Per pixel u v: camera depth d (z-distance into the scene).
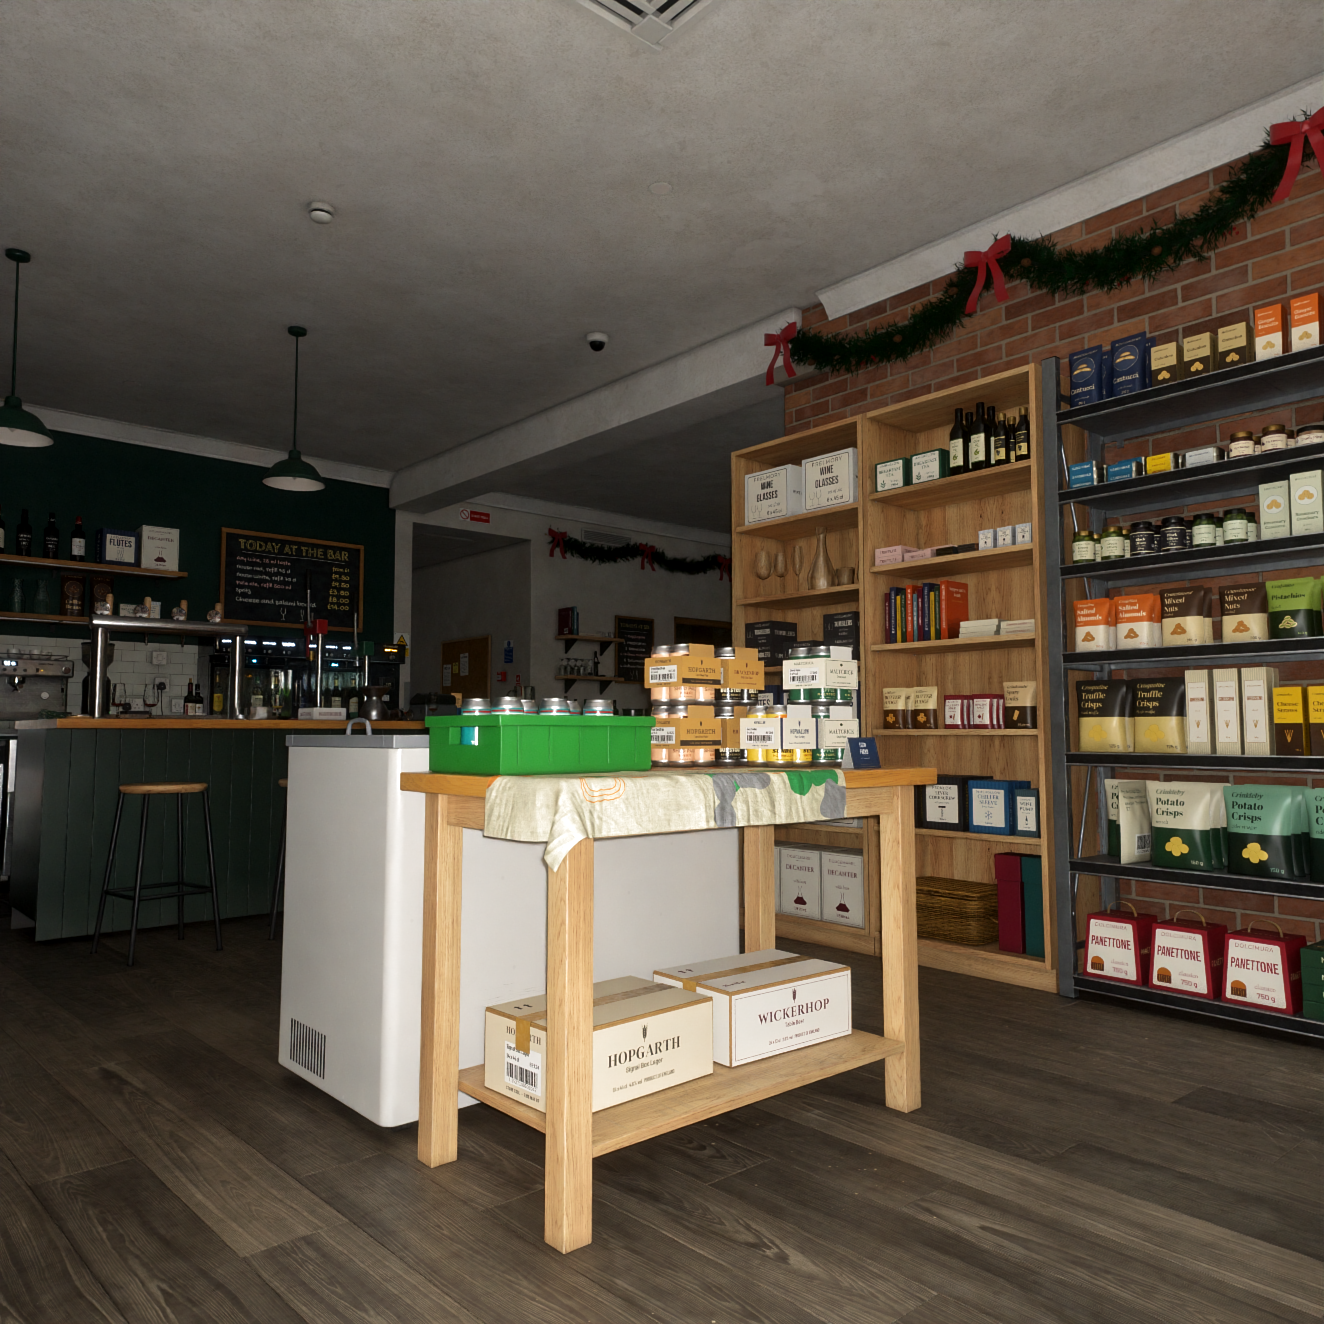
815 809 2.162
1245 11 2.995
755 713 2.512
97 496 6.786
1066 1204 1.947
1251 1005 3.057
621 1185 2.016
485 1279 1.677
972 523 4.193
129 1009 3.329
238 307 4.993
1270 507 3.137
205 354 5.609
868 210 4.065
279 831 5.023
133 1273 1.712
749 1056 2.250
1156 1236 1.831
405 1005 2.238
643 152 3.661
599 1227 1.847
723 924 2.884
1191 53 3.168
